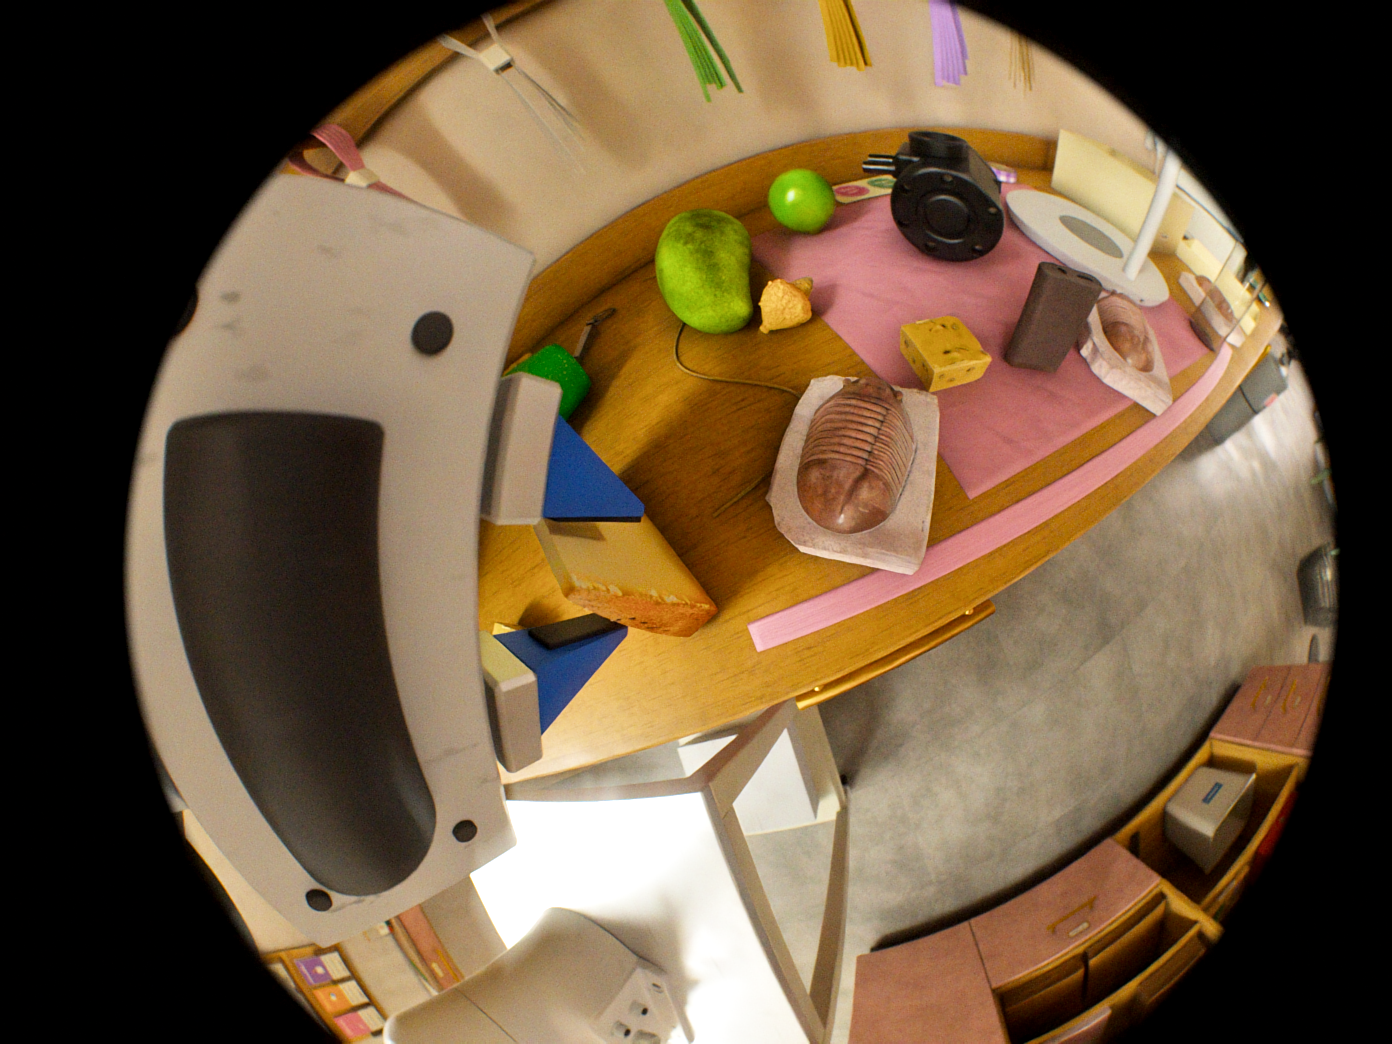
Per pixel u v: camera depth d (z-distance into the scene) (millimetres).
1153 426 99
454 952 539
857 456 128
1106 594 710
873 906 765
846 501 129
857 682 235
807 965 758
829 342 180
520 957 136
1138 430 105
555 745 191
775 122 145
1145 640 617
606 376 236
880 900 765
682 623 142
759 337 196
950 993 337
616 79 74
